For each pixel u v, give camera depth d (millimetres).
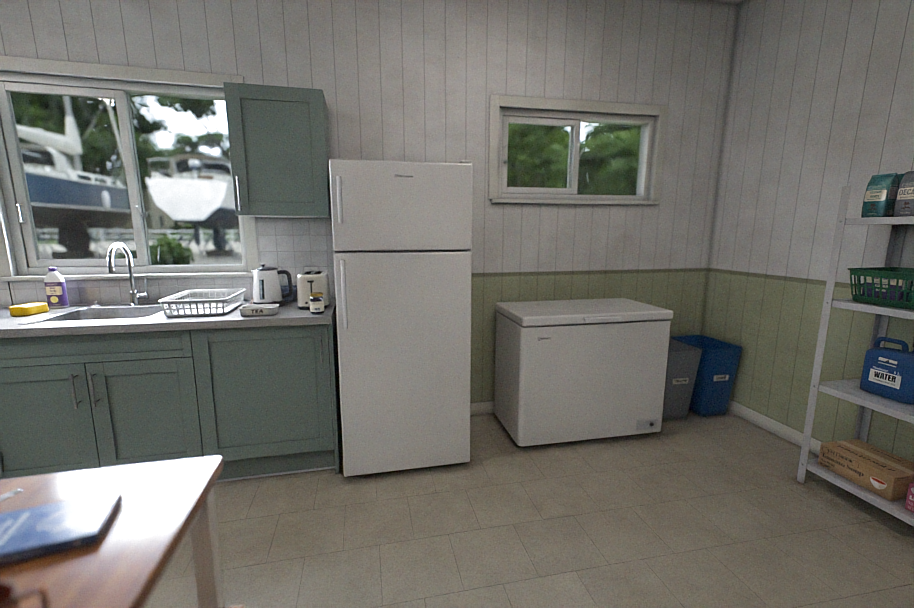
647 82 2975
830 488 2266
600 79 2901
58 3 2230
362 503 2117
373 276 2118
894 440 2228
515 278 3015
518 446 2668
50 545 818
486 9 2670
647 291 3261
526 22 2735
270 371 2206
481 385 3100
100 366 2029
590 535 1902
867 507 2118
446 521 1987
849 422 2424
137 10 2302
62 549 826
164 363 2085
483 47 2704
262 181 2273
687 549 1826
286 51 2478
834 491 2241
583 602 1565
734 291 3118
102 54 2302
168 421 2142
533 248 3005
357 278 2103
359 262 2092
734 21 3035
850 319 2398
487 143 2812
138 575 767
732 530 1943
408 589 1618
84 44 2279
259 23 2427
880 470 2006
